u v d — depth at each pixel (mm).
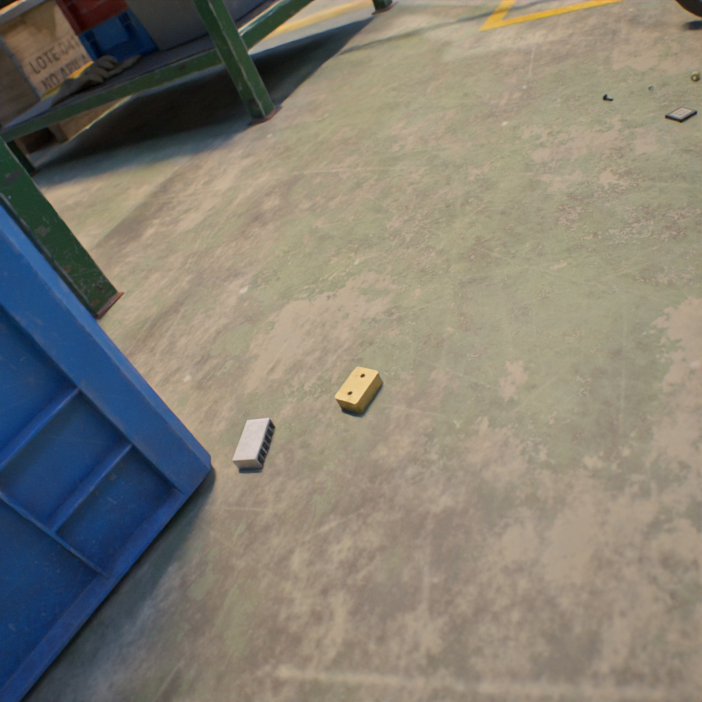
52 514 418
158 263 891
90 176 1502
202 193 1038
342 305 613
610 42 829
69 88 1542
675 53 728
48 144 2215
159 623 418
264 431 503
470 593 346
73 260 796
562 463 383
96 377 405
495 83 877
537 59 884
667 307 439
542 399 426
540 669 300
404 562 378
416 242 643
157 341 717
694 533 317
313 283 667
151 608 431
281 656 364
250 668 366
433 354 507
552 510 363
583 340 450
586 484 365
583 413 404
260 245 792
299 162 956
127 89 1340
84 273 811
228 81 1650
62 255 782
